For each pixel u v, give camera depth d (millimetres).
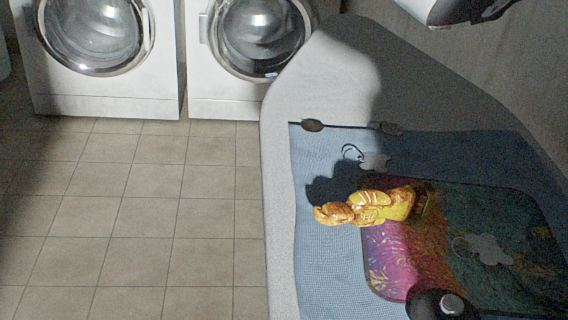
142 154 2050
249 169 2025
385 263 489
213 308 1484
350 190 576
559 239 537
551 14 720
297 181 581
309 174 593
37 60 2046
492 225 545
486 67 902
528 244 525
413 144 662
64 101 2163
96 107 2188
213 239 1703
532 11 767
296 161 612
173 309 1471
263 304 1509
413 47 918
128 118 2252
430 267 489
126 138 2130
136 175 1941
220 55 2044
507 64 834
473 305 457
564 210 577
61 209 1764
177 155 2063
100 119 2228
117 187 1878
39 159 1973
